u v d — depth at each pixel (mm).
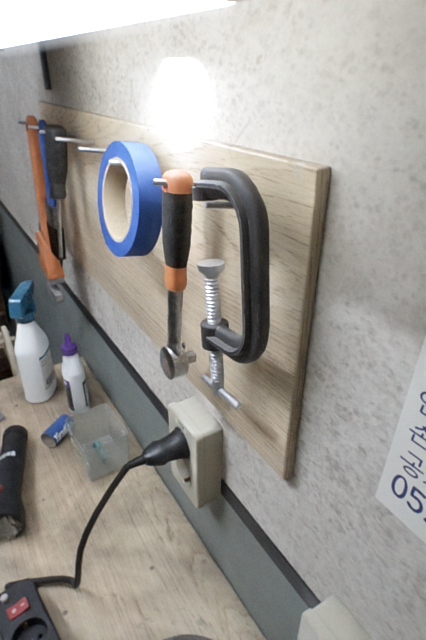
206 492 547
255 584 545
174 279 398
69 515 709
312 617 380
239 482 513
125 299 662
